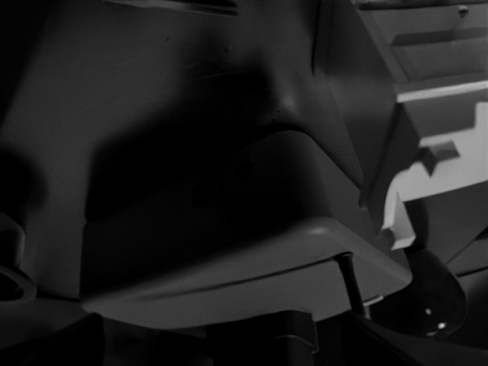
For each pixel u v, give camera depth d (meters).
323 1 0.138
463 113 0.085
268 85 0.162
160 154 0.178
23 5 0.125
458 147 0.104
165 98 0.159
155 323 0.193
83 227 0.200
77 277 0.252
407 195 0.115
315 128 0.182
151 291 0.156
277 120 0.175
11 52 0.135
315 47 0.152
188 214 0.168
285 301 0.194
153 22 0.137
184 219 0.168
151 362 0.257
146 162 0.181
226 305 0.183
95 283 0.169
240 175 0.171
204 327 0.210
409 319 0.243
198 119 0.168
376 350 0.085
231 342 0.204
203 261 0.150
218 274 0.151
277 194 0.152
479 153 0.108
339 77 0.140
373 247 0.176
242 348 0.201
